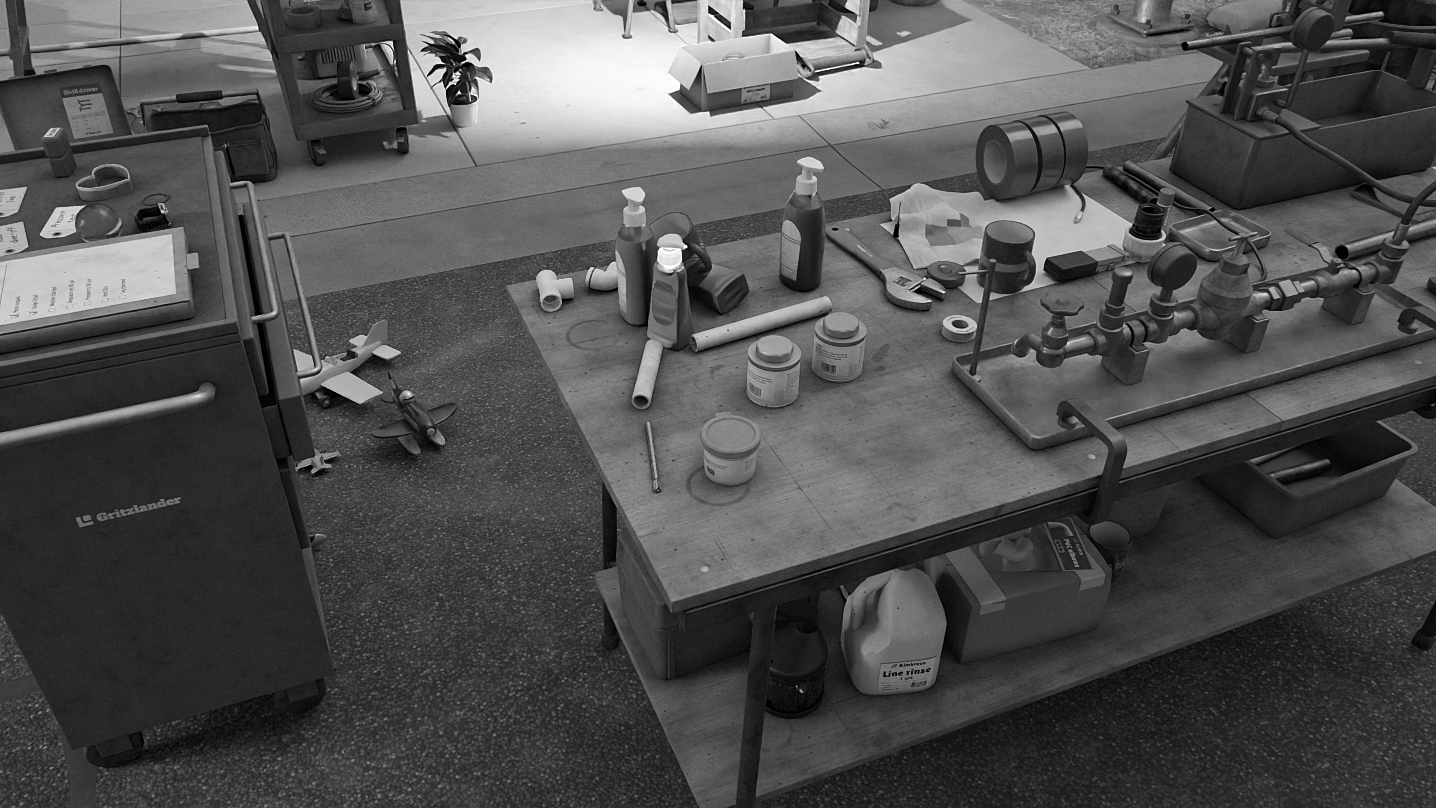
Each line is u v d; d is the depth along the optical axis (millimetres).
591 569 2537
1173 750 2162
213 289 1765
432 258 3666
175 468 1757
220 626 1959
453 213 3916
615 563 2202
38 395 1609
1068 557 1983
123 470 1725
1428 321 1683
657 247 1739
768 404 1593
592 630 2392
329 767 2114
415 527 2642
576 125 4503
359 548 2584
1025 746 2166
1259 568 2179
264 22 4757
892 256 1950
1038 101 4772
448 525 2648
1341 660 2344
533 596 2469
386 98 4306
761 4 5765
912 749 2158
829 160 4302
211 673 2009
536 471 2809
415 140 4372
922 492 1453
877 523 1405
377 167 4174
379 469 2809
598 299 1827
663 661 1913
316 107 4209
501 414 2995
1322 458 2405
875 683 1900
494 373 3146
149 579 1851
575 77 4923
